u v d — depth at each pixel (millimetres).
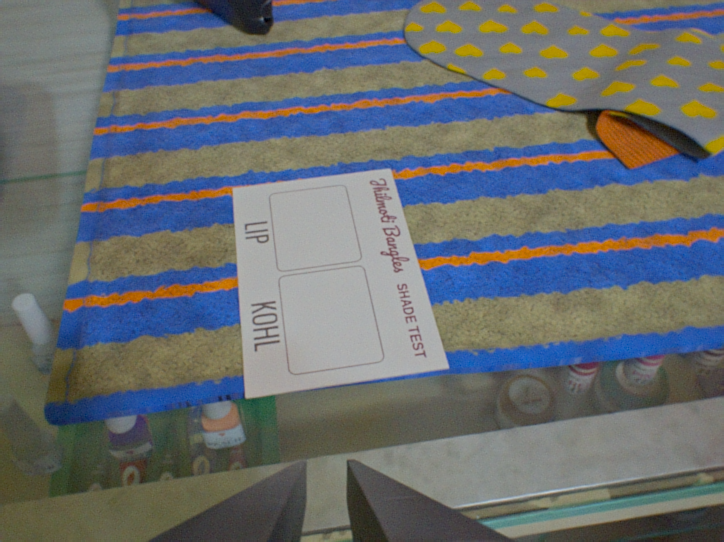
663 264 267
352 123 330
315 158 314
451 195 295
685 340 243
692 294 257
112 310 259
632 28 376
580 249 273
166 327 253
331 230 282
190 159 316
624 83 324
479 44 369
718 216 283
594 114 330
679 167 303
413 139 321
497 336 247
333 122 331
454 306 256
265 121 333
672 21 383
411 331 248
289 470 130
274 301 258
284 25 391
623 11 392
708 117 300
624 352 241
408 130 326
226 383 237
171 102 345
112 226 288
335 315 253
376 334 247
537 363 240
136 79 359
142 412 234
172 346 247
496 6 395
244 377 237
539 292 259
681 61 335
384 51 371
